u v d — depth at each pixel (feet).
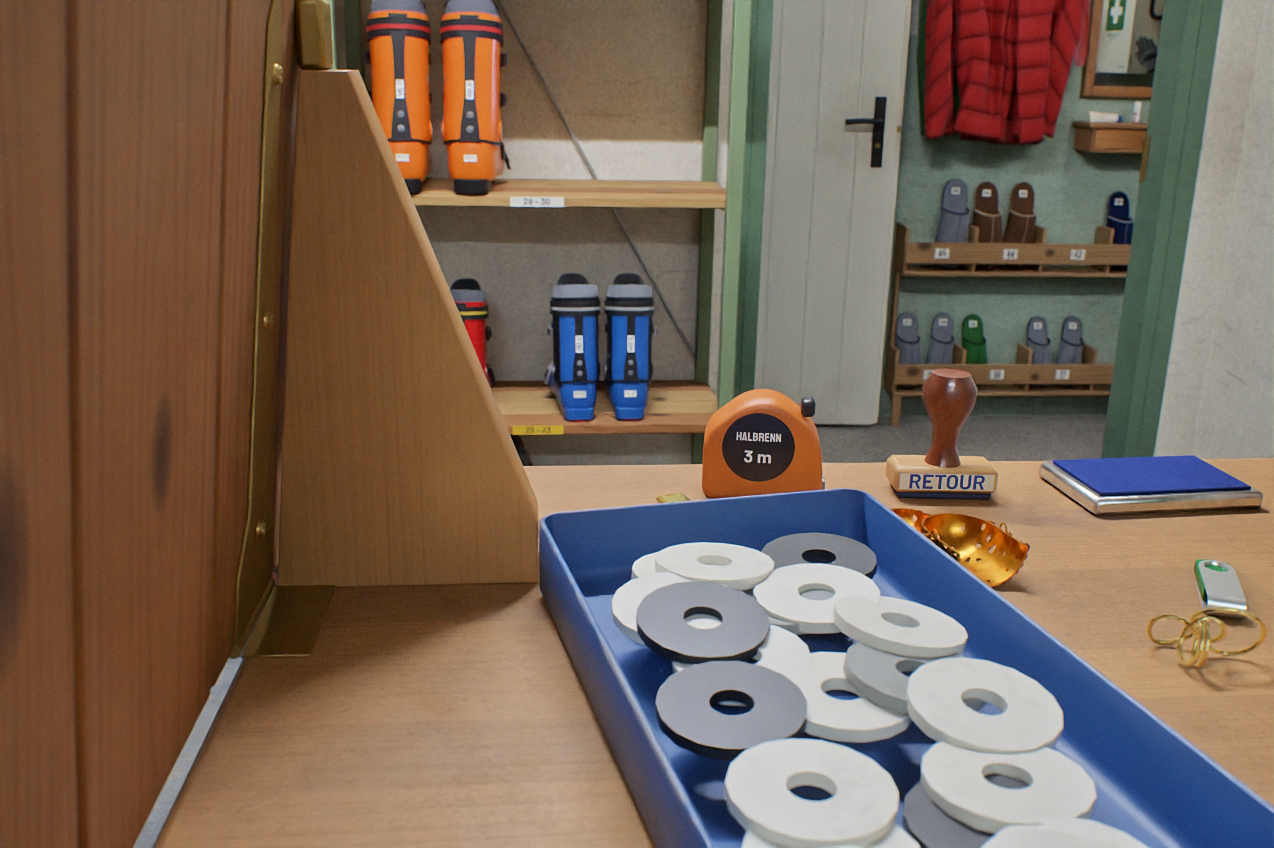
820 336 12.806
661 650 1.470
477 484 1.808
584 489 2.279
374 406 1.757
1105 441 9.515
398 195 1.669
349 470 1.783
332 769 1.366
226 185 1.329
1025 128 12.110
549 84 8.018
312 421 1.755
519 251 8.337
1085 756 1.379
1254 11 8.302
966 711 1.318
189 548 1.318
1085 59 12.360
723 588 1.598
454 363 1.749
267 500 1.728
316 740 1.423
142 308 1.067
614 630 1.683
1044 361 13.331
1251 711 1.530
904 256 12.690
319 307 1.706
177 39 1.091
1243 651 1.662
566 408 7.620
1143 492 2.213
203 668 1.439
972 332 13.328
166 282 1.134
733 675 1.398
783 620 1.568
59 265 0.860
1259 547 2.066
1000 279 13.240
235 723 1.455
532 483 2.305
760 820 1.131
